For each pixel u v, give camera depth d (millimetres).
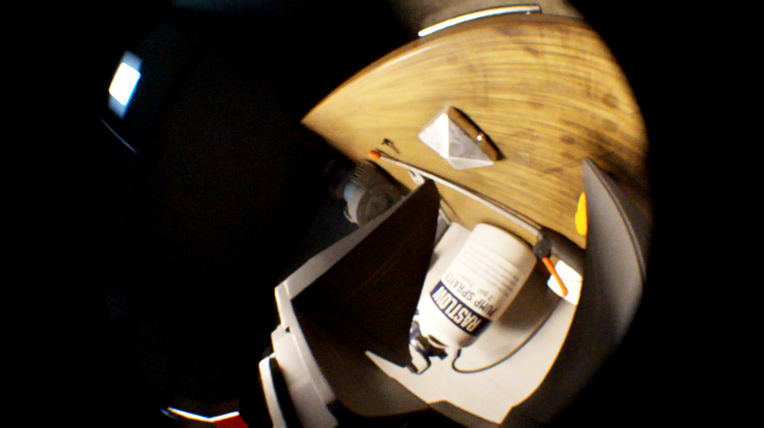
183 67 741
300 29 875
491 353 297
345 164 1204
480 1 186
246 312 2482
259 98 1786
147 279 1157
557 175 78
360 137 388
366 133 336
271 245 2564
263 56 1477
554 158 71
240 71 1415
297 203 2140
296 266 1490
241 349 2142
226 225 2228
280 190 2537
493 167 154
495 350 295
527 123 72
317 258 61
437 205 78
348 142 513
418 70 102
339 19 680
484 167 168
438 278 592
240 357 2055
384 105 190
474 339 234
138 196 888
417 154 278
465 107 109
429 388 343
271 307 1607
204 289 2224
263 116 1942
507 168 135
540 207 130
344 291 52
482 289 250
